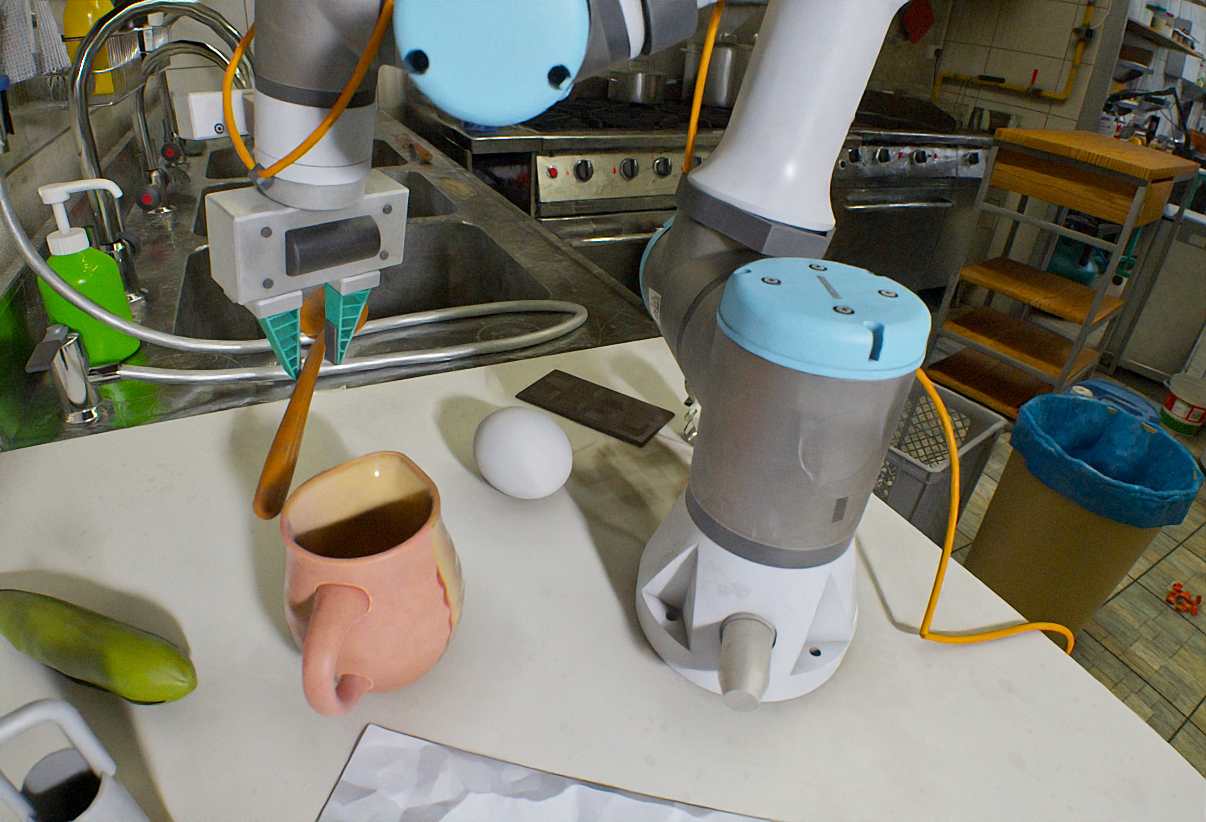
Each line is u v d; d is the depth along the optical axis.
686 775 0.294
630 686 0.334
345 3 0.274
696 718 0.320
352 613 0.259
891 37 2.894
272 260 0.343
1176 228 2.313
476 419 0.542
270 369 0.583
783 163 0.330
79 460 0.459
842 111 0.320
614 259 1.963
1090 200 1.820
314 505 0.305
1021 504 1.275
